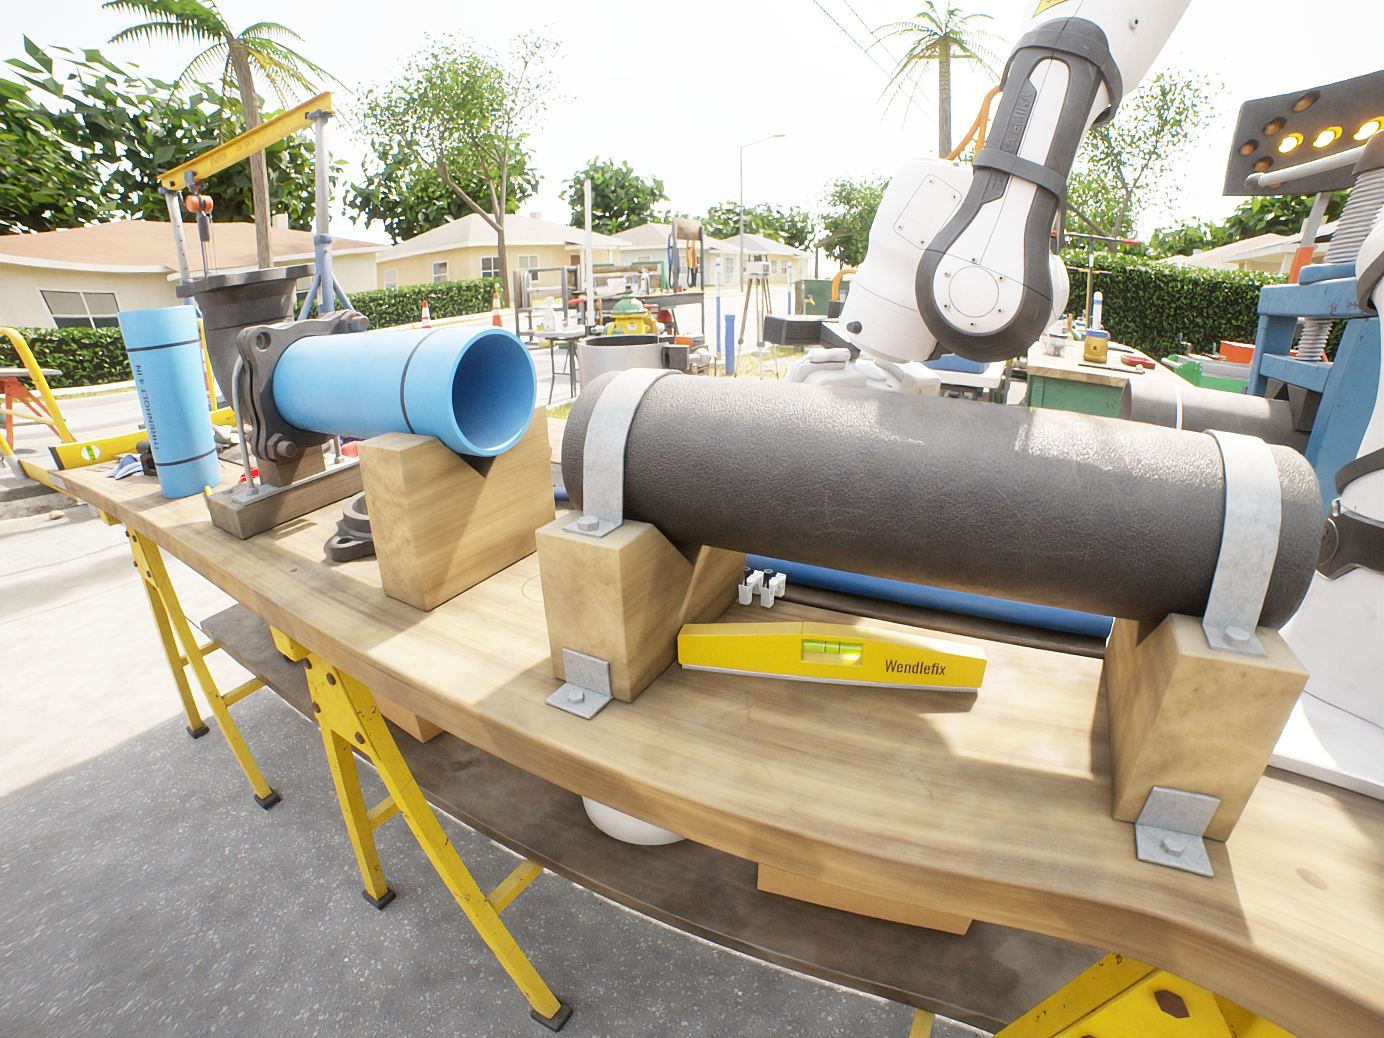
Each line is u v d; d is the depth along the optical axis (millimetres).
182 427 875
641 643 455
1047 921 281
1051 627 519
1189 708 274
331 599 589
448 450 572
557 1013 821
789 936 722
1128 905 257
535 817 931
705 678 485
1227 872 266
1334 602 369
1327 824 291
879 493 366
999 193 376
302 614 557
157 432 855
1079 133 343
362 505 772
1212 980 247
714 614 561
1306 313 564
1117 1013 337
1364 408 496
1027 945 660
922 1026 603
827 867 337
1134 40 328
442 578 585
